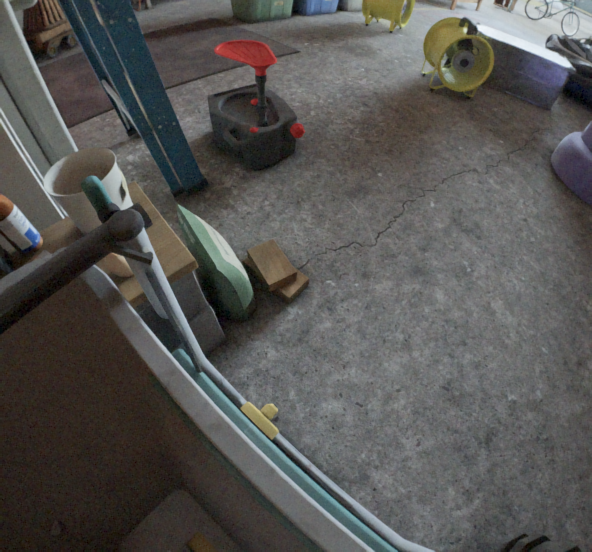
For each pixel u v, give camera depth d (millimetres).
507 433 728
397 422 730
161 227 492
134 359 310
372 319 886
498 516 611
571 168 1379
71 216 401
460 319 914
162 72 1672
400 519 604
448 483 653
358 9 2989
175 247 472
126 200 452
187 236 670
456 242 1094
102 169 449
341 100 1615
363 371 797
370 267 989
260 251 887
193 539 338
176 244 476
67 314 248
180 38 2054
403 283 968
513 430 733
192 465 320
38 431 262
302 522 144
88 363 297
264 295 894
